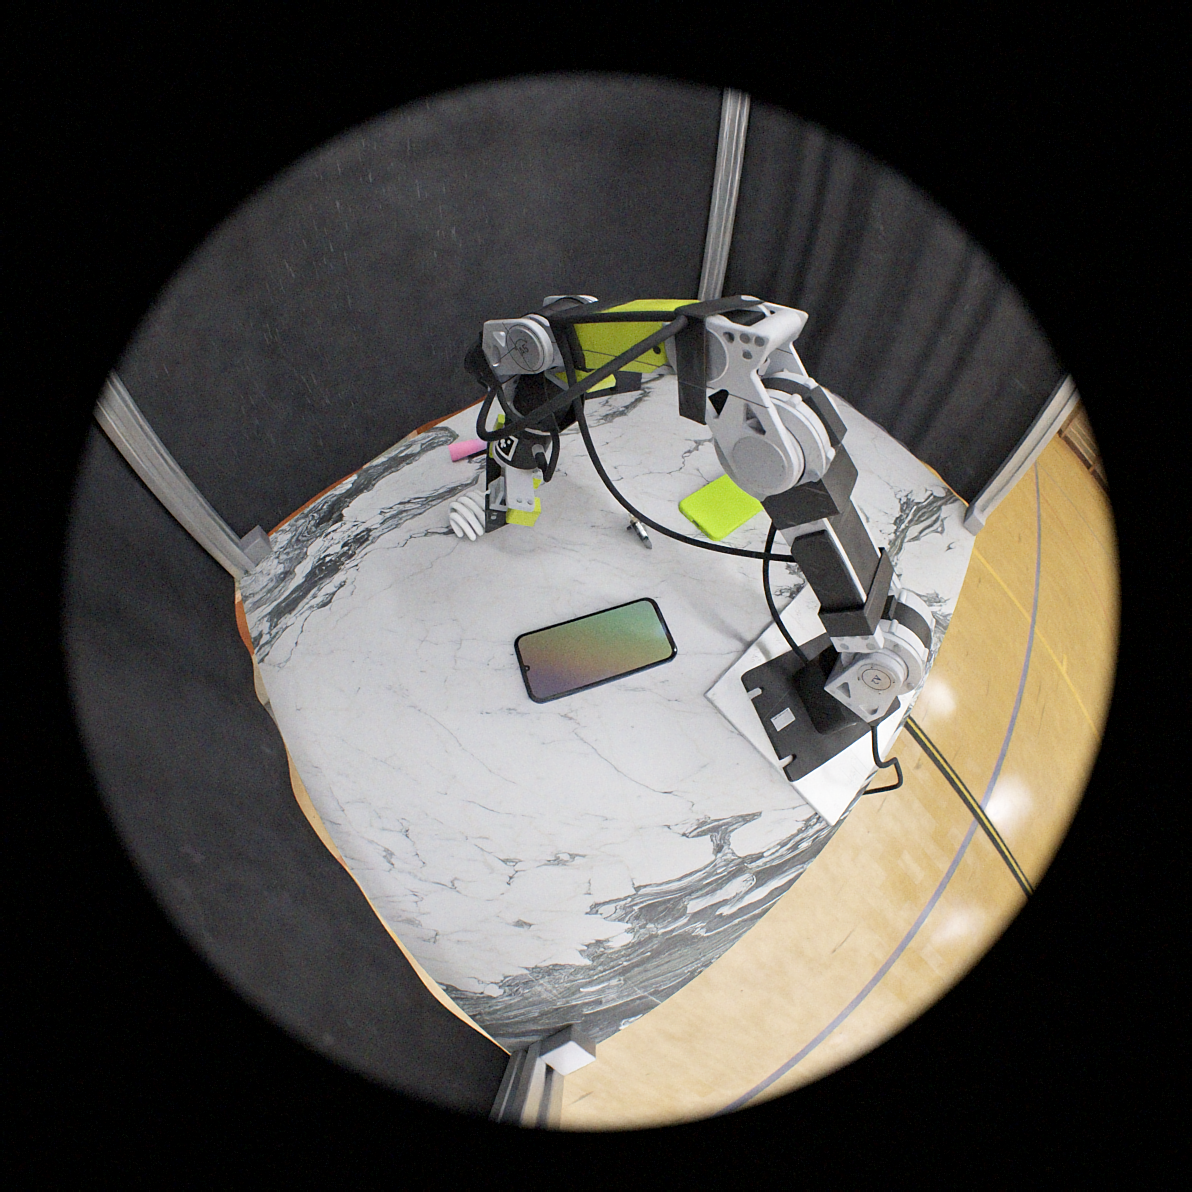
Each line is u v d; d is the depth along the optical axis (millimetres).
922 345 473
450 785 360
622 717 397
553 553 490
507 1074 173
